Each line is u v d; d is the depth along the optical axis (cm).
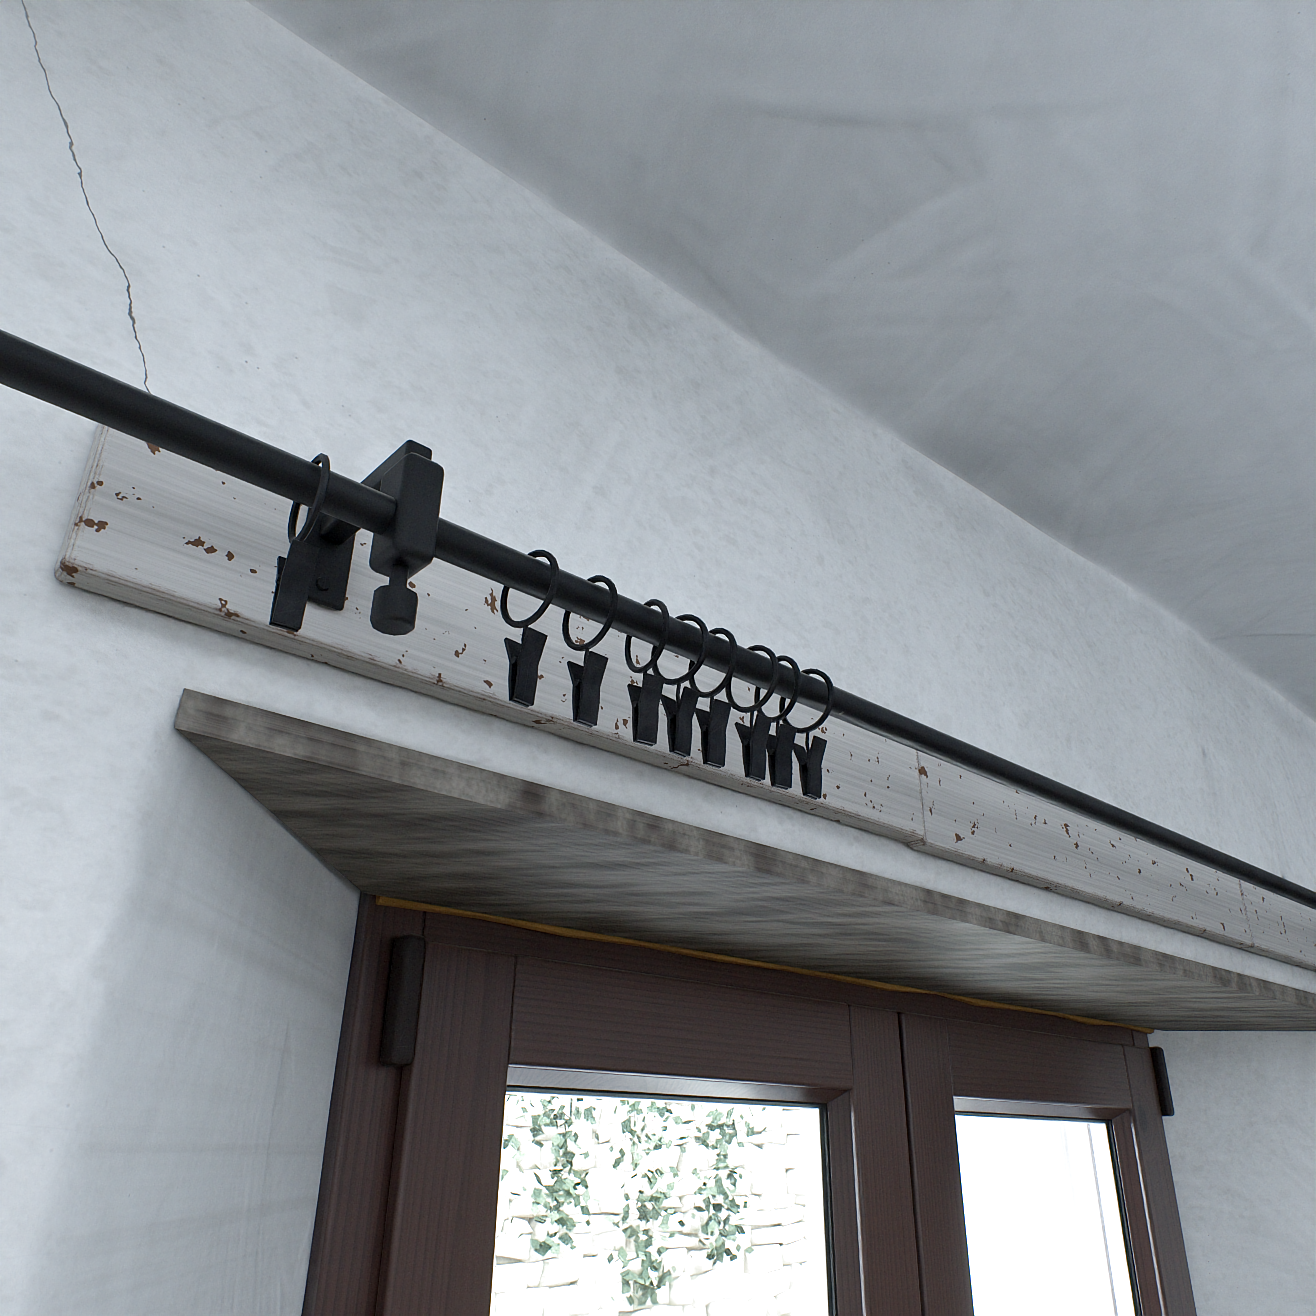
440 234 61.9
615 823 57.3
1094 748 100.9
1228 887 107.7
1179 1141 137.0
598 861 62.1
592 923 79.4
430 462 41.6
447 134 64.5
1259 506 104.1
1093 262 73.7
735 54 60.0
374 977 71.3
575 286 68.9
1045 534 108.1
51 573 41.5
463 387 59.5
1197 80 60.8
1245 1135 136.1
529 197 68.3
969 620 91.3
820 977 101.6
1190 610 124.6
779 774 51.6
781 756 52.0
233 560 44.7
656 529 67.0
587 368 67.3
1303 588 119.4
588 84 61.9
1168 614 124.6
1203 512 105.0
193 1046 45.4
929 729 61.4
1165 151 65.2
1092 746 100.7
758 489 76.1
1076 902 89.0
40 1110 35.6
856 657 77.8
